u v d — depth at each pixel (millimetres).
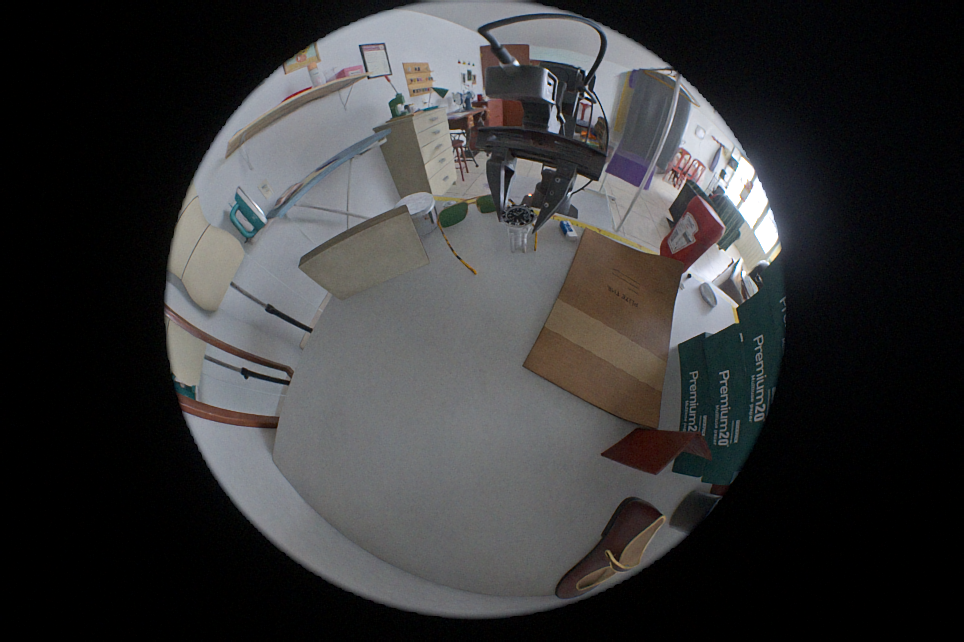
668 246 211
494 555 95
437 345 229
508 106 2124
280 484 105
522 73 55
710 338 118
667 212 1580
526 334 226
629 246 281
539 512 125
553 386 195
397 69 666
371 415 192
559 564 70
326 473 148
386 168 1295
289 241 774
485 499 141
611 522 91
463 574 75
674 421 141
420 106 1192
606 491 122
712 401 91
